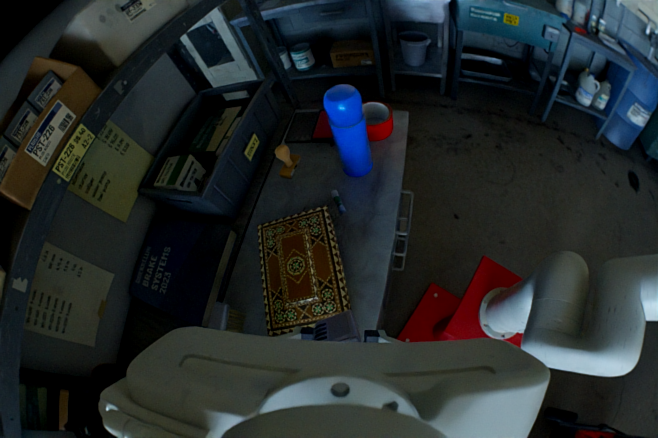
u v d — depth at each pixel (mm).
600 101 978
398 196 509
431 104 1741
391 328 1255
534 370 71
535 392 64
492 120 1554
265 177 622
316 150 609
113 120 462
